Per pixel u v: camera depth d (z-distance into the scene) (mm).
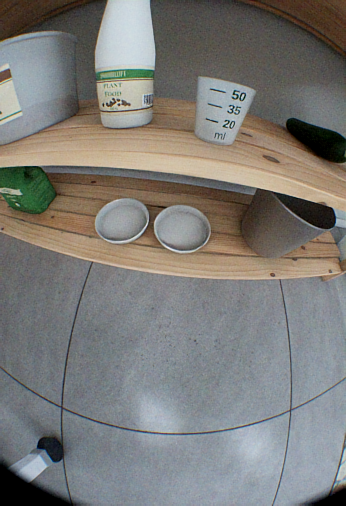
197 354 264
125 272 369
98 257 286
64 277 317
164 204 414
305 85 226
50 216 323
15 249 311
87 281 329
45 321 227
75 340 226
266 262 340
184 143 109
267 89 260
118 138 104
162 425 132
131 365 224
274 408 158
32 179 265
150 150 95
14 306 210
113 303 311
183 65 236
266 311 346
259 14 119
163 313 319
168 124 138
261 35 159
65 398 118
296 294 383
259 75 237
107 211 361
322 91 222
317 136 169
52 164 95
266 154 126
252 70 230
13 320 185
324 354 244
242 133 158
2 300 200
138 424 125
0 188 223
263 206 276
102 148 91
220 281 394
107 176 461
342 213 578
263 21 131
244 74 241
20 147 89
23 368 118
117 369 210
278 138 188
